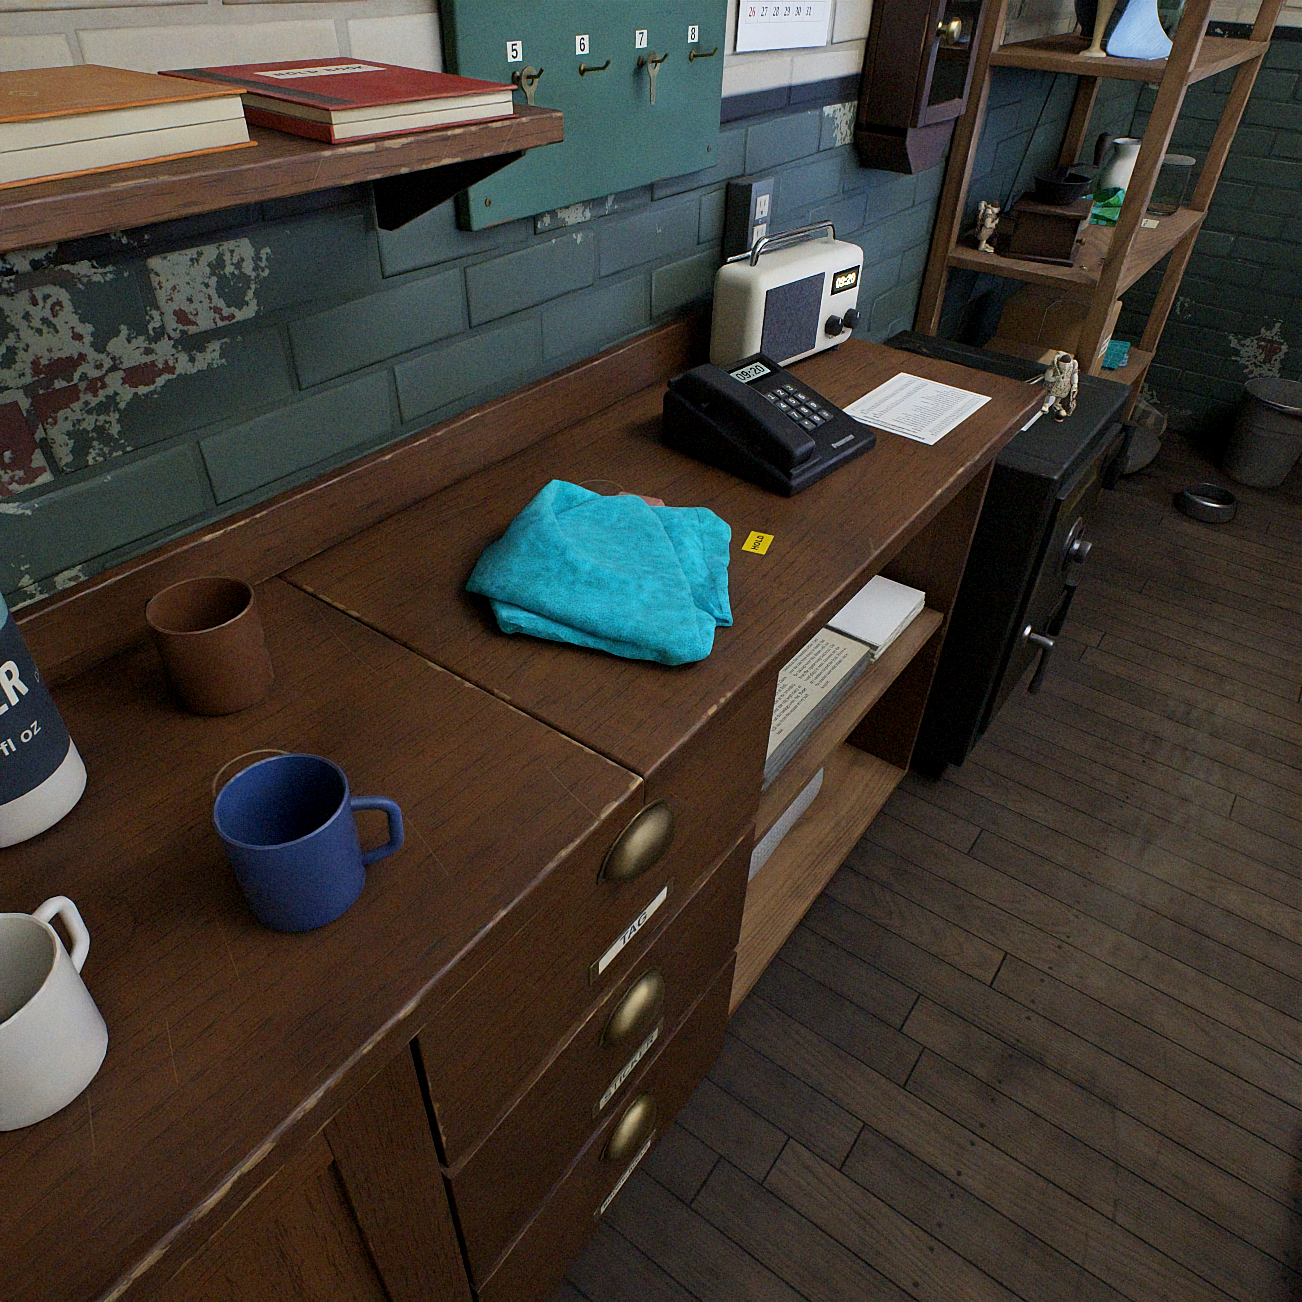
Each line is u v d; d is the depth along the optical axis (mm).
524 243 1047
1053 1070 1484
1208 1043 1529
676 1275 1241
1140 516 2921
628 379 1267
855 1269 1254
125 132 505
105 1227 461
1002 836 1865
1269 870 1820
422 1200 726
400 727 749
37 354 686
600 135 1042
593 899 772
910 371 1392
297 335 856
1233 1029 1551
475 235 981
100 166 501
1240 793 1982
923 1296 1232
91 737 728
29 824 639
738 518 1031
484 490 1061
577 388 1183
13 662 597
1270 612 2525
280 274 819
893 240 1869
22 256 655
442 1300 844
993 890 1759
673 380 1115
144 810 672
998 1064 1488
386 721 754
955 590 1580
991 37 1773
